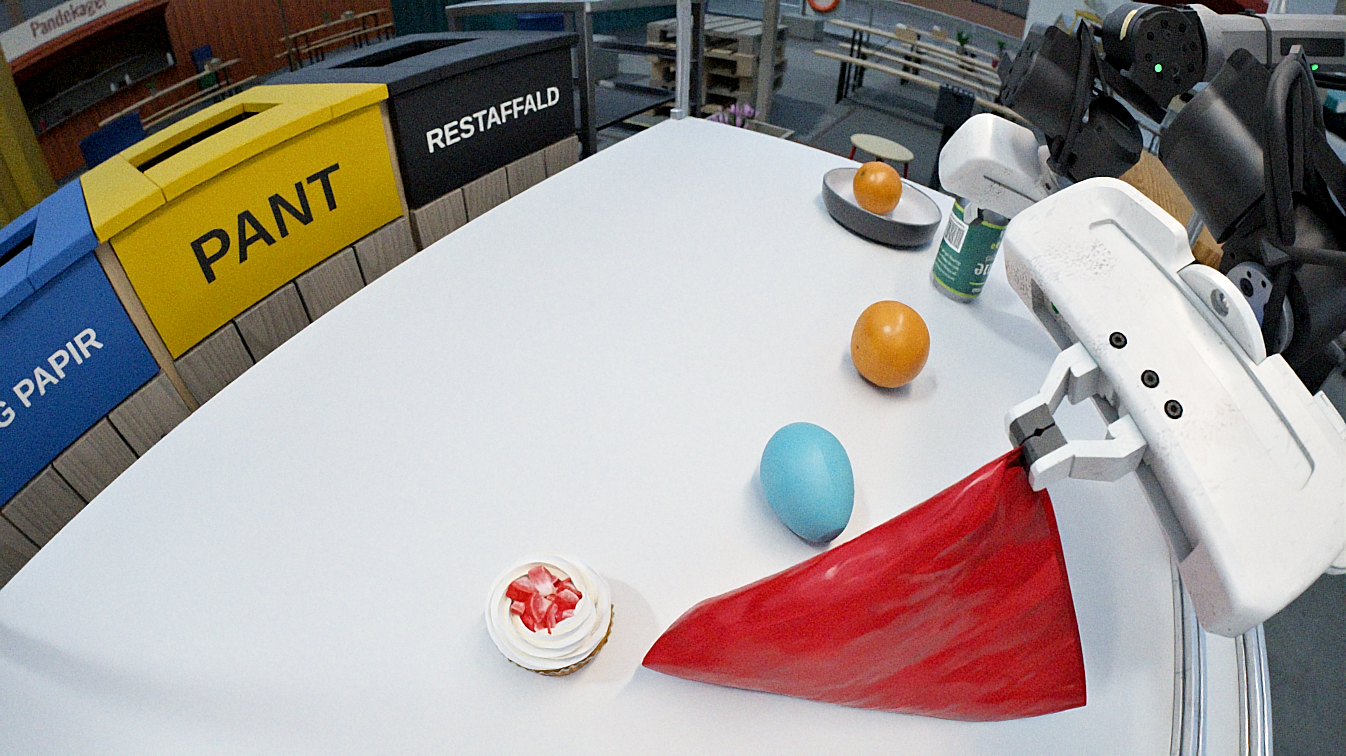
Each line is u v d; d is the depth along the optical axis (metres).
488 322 0.482
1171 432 0.097
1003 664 0.174
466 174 0.758
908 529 0.171
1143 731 0.157
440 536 0.329
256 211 0.525
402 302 0.516
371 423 0.402
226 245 0.512
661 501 0.339
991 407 0.369
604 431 0.384
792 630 0.195
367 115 0.582
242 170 0.488
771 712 0.236
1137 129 0.196
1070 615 0.163
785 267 0.526
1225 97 0.077
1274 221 0.064
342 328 0.493
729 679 0.219
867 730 0.218
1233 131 0.078
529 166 0.852
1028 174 0.280
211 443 0.394
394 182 0.664
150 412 0.503
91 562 0.305
